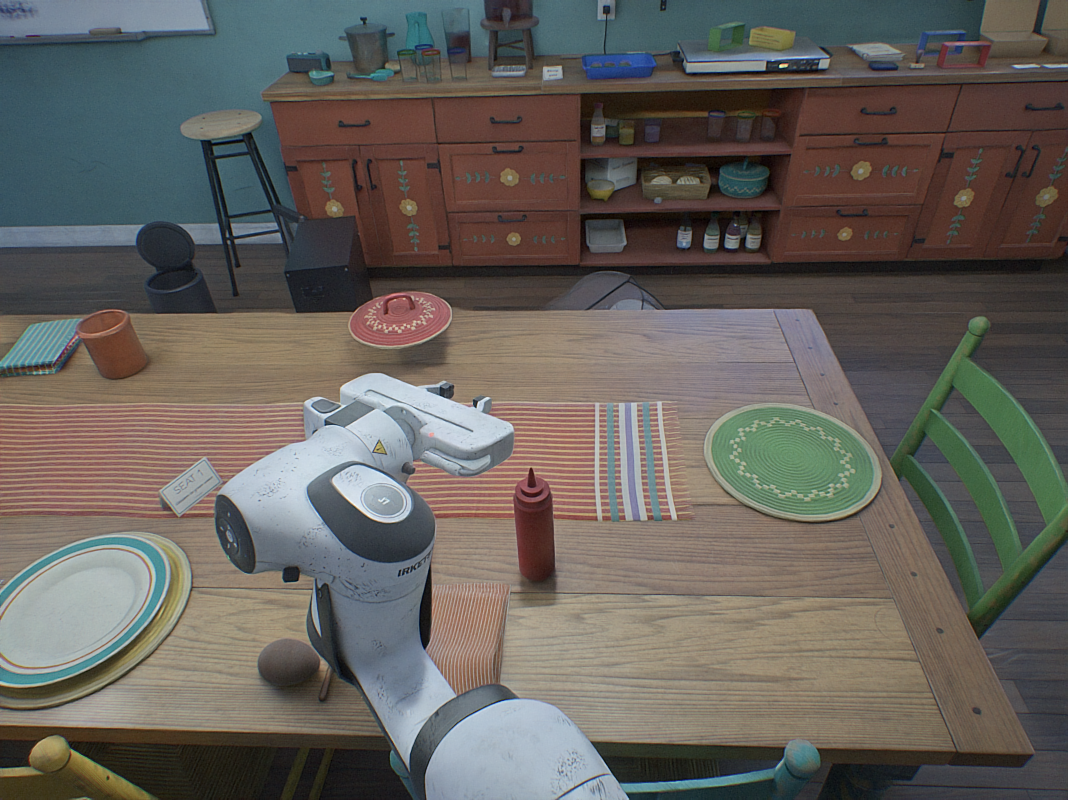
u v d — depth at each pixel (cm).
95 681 92.1
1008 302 296.3
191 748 114.5
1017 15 276.5
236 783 110.6
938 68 265.0
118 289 334.8
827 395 133.9
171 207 360.2
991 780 148.3
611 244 320.3
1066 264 319.9
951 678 88.5
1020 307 292.9
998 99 265.3
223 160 343.2
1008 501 209.4
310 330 159.2
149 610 98.1
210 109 327.9
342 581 55.1
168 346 156.2
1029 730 156.2
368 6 297.6
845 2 288.8
